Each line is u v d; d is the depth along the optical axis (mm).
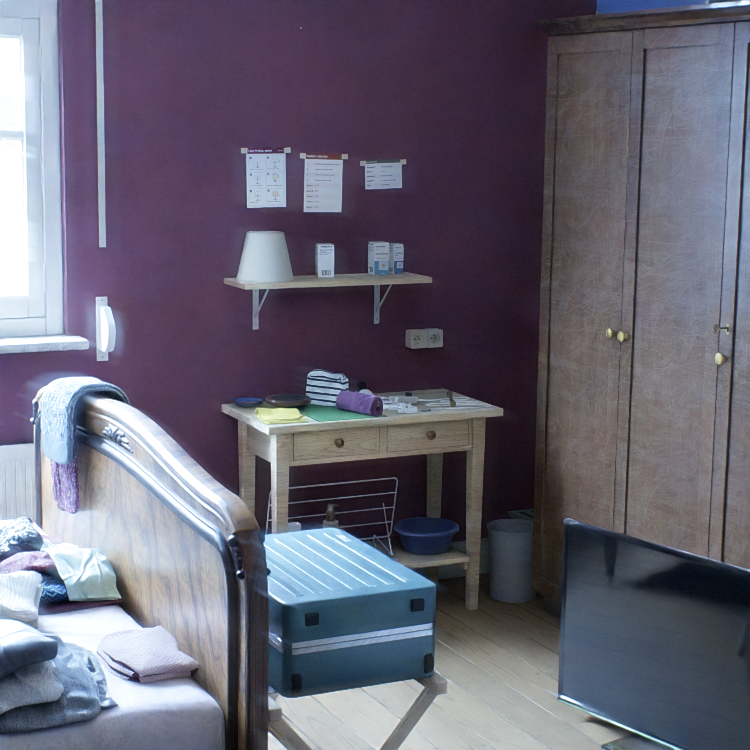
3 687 2957
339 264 5664
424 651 3549
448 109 5760
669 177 4777
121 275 5315
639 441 5002
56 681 3011
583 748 4431
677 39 4689
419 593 3519
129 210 5292
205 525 3171
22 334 5249
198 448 5535
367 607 3466
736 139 4469
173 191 5349
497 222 5924
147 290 5363
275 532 5280
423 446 5476
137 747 3002
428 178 5768
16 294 5229
